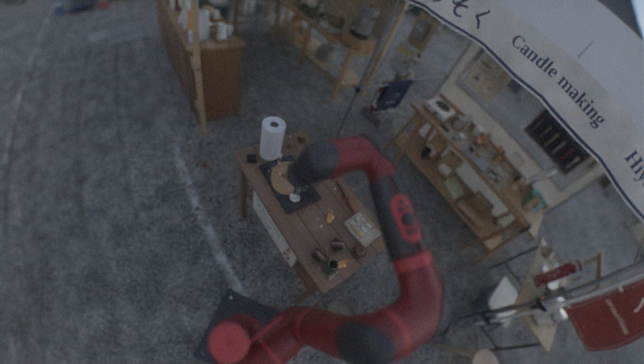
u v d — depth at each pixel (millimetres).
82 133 1828
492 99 2171
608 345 748
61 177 1540
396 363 1613
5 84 1694
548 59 730
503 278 2066
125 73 2433
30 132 1589
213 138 2294
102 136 1888
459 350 1542
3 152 1369
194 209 1848
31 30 2337
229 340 410
